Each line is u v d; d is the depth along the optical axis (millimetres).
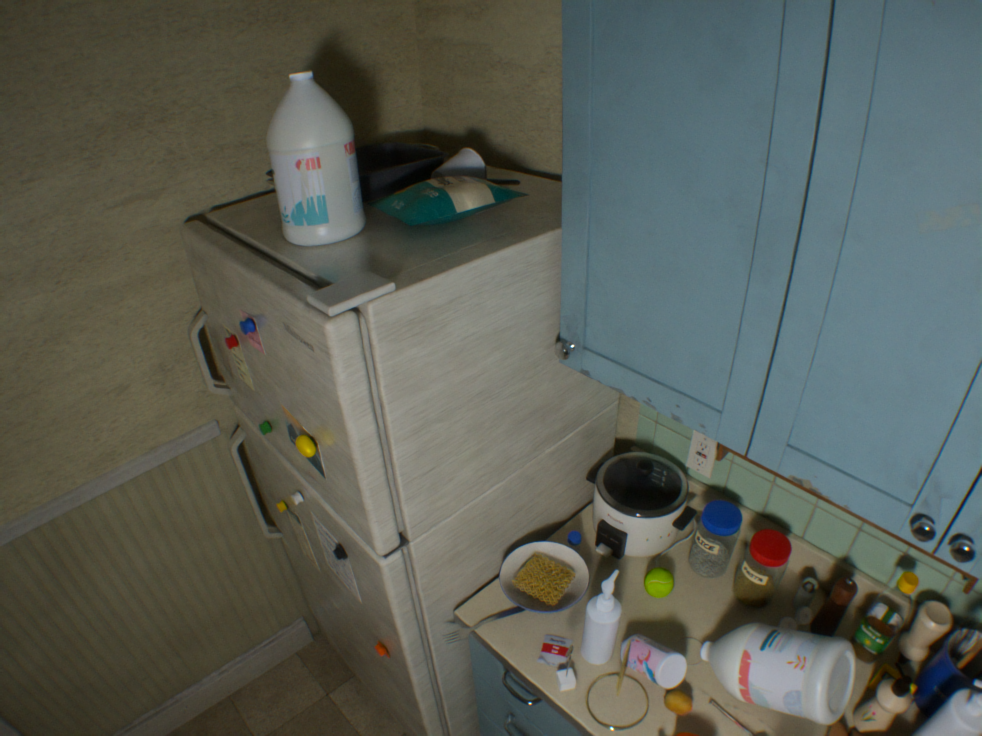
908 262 595
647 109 775
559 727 1172
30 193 1023
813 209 653
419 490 1037
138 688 1671
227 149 1287
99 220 1148
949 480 638
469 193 1028
